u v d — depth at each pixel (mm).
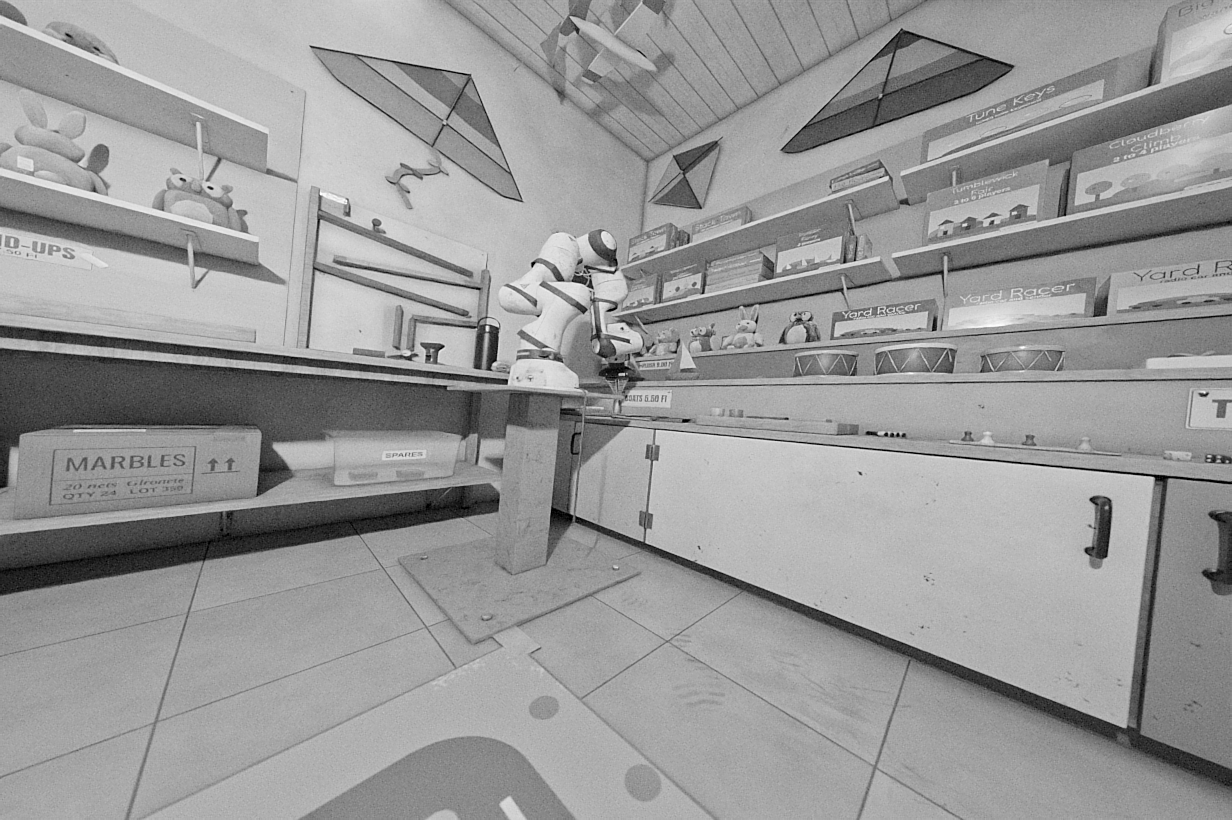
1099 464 509
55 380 861
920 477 643
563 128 1776
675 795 417
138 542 965
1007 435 756
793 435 798
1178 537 463
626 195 2101
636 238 1978
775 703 564
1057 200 1045
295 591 810
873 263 1182
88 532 909
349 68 1181
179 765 424
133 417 944
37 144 735
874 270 1235
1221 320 729
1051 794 445
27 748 434
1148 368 657
